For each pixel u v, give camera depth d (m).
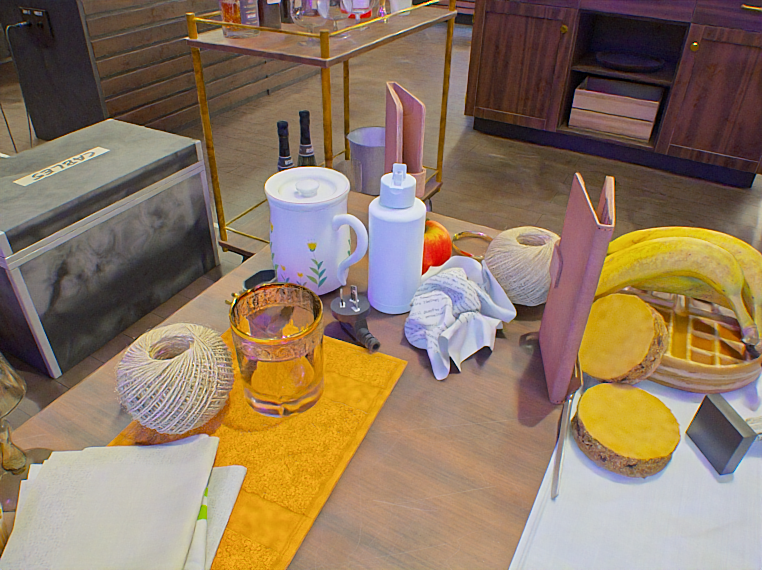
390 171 0.704
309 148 1.874
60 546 0.376
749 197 2.575
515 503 0.427
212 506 0.408
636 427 0.453
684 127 2.624
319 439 0.468
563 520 0.413
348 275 0.672
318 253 0.593
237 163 2.777
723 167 2.673
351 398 0.506
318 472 0.441
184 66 2.992
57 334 1.525
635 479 0.443
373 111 3.437
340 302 0.576
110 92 2.649
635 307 0.498
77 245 1.502
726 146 2.575
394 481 0.442
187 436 0.468
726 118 2.519
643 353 0.473
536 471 0.451
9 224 1.339
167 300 1.867
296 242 0.586
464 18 5.655
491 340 0.548
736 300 0.500
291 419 0.485
